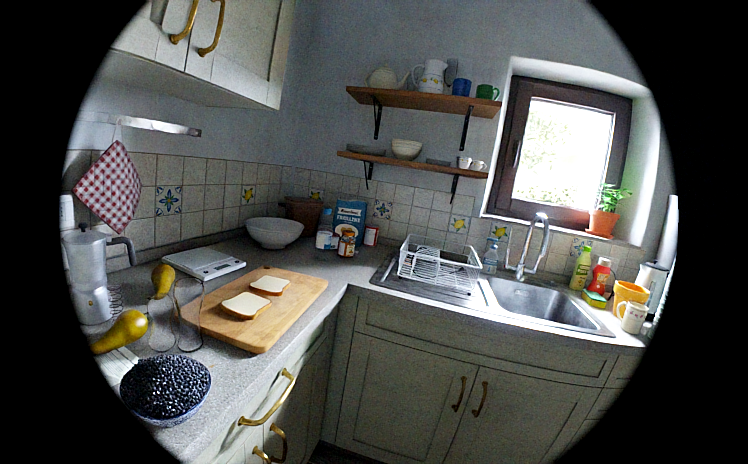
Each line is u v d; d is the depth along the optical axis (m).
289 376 0.597
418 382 0.927
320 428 1.050
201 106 0.890
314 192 1.556
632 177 1.255
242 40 0.636
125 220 0.643
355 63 1.416
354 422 1.011
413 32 1.321
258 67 0.718
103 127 0.591
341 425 1.030
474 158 1.321
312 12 1.398
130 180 0.651
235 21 0.597
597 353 0.750
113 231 0.668
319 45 1.454
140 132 0.701
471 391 0.873
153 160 0.754
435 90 1.179
